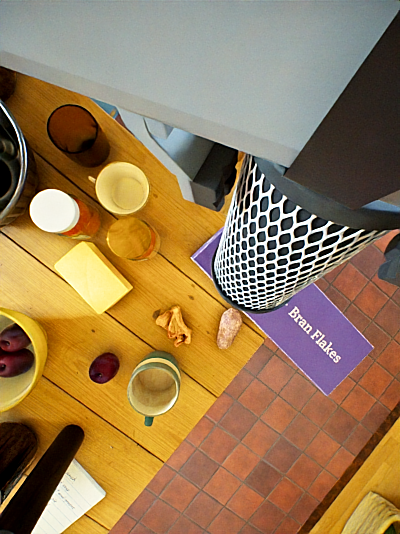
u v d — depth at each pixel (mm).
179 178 81
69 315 474
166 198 483
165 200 483
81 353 478
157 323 478
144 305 486
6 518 308
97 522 495
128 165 424
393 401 1369
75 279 434
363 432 1359
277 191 72
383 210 59
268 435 1309
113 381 486
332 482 1353
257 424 1301
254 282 126
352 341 239
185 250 490
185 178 79
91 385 482
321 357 237
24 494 339
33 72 51
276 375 1302
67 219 364
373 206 59
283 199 71
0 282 460
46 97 457
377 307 1341
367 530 1258
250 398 1293
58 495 475
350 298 1325
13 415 471
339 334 238
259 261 106
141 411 416
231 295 159
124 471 494
